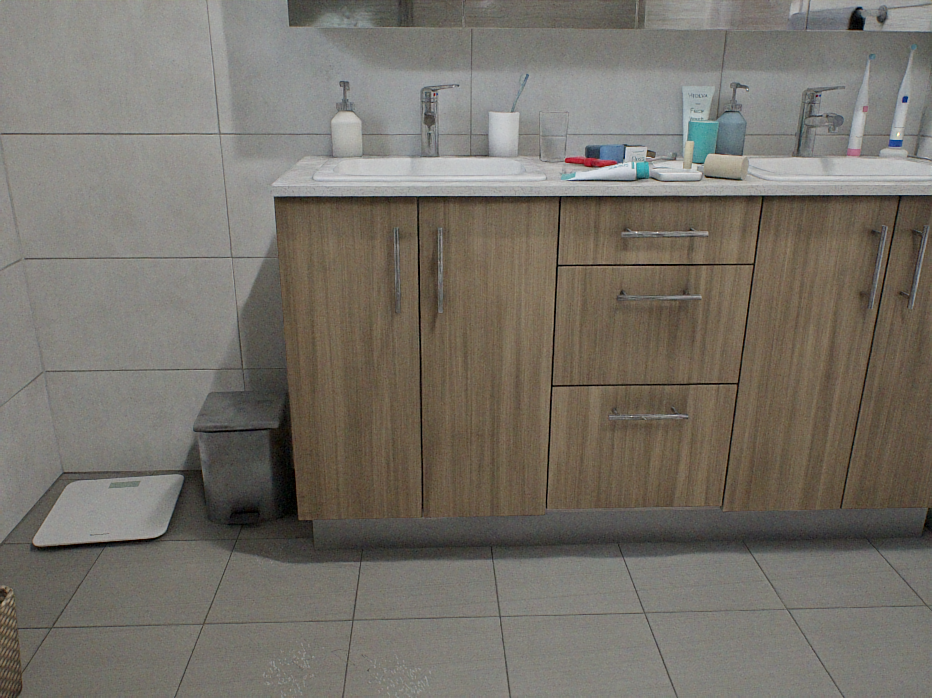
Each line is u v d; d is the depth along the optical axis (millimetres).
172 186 1954
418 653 1551
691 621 1643
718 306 1636
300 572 1791
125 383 2124
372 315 1609
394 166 1831
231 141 1924
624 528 1891
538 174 1595
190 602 1692
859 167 1878
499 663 1527
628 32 1880
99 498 2037
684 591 1735
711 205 1563
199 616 1650
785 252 1603
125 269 2019
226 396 2030
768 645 1578
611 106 1936
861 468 1783
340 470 1726
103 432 2170
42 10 1807
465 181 1551
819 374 1699
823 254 1608
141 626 1620
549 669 1513
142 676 1491
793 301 1639
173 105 1890
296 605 1684
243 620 1639
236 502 1955
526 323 1630
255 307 2068
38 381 2074
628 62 1903
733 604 1695
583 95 1924
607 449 1738
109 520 1942
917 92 1957
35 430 2055
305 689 1463
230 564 1818
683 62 1908
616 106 1936
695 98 1888
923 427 1754
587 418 1710
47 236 1981
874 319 1661
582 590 1737
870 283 1633
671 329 1648
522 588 1743
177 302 2054
